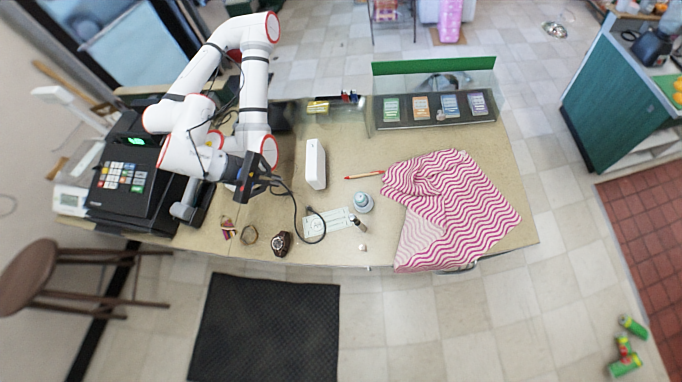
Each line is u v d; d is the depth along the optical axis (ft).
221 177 1.539
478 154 2.793
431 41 9.144
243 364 2.653
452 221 2.254
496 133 2.991
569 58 8.606
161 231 1.763
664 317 2.961
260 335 3.031
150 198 1.719
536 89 7.504
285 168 2.606
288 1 11.607
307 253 1.982
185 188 2.173
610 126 4.740
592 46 5.276
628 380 2.402
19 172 1.951
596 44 5.128
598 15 10.704
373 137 2.952
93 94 3.275
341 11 10.702
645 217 4.451
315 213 2.248
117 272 3.064
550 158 5.815
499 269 4.088
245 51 2.321
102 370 2.067
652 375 2.371
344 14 10.514
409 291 3.846
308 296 3.640
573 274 3.854
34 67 2.270
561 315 3.347
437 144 2.894
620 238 4.218
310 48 8.876
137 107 1.937
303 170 2.606
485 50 8.820
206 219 2.072
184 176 2.193
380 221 2.255
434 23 9.984
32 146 2.167
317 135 2.945
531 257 4.200
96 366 2.077
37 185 2.152
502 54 8.680
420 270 2.099
